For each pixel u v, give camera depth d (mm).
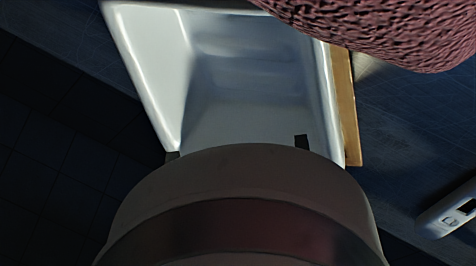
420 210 480
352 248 177
